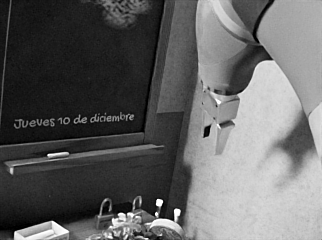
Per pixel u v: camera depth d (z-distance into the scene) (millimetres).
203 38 756
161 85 1236
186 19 1230
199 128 1294
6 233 988
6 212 1007
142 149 1138
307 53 319
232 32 606
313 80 321
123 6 1039
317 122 326
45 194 1069
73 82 1005
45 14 909
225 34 728
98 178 1173
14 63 893
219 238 1263
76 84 1012
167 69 1235
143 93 1162
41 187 1056
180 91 1296
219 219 1260
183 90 1304
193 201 1325
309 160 1058
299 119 1072
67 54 973
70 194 1123
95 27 1003
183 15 1218
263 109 1141
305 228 1074
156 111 1200
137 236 988
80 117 1046
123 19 1050
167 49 1213
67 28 954
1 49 865
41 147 984
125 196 1262
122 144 1150
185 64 1278
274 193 1131
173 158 1358
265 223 1154
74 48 981
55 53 952
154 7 1104
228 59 762
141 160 1265
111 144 1124
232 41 733
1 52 867
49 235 999
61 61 968
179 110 1316
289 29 326
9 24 862
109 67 1062
